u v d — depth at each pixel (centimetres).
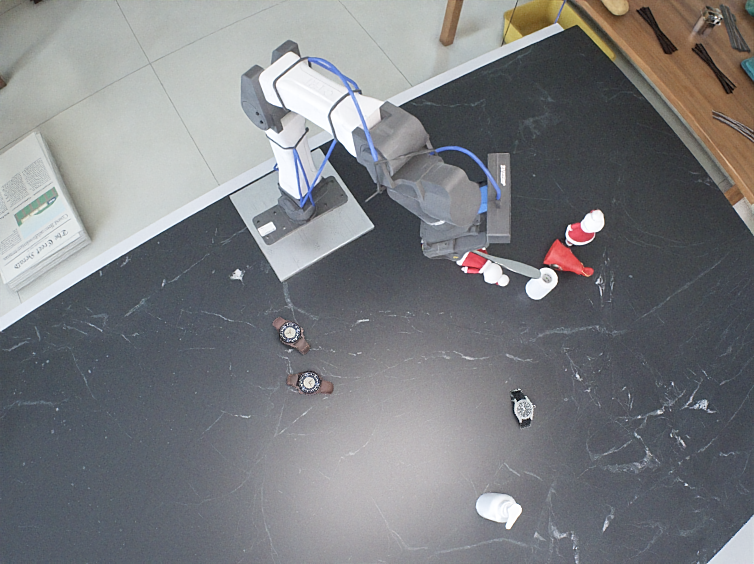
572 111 133.5
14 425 103.0
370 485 104.1
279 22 225.5
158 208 195.8
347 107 69.9
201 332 111.6
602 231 123.4
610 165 129.2
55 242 181.0
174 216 119.6
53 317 110.7
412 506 103.2
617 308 117.7
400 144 67.3
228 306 113.6
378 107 69.3
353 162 125.4
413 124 67.9
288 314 113.8
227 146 205.0
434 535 101.6
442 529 102.0
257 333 112.2
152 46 219.3
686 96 132.7
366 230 119.0
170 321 112.0
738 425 110.5
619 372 113.3
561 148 129.7
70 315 111.1
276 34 223.2
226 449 104.7
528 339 114.6
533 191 125.5
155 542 98.1
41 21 223.5
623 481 106.1
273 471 104.0
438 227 78.8
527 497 104.5
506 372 112.2
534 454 107.3
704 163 215.4
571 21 223.0
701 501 105.0
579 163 128.7
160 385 107.8
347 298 115.4
